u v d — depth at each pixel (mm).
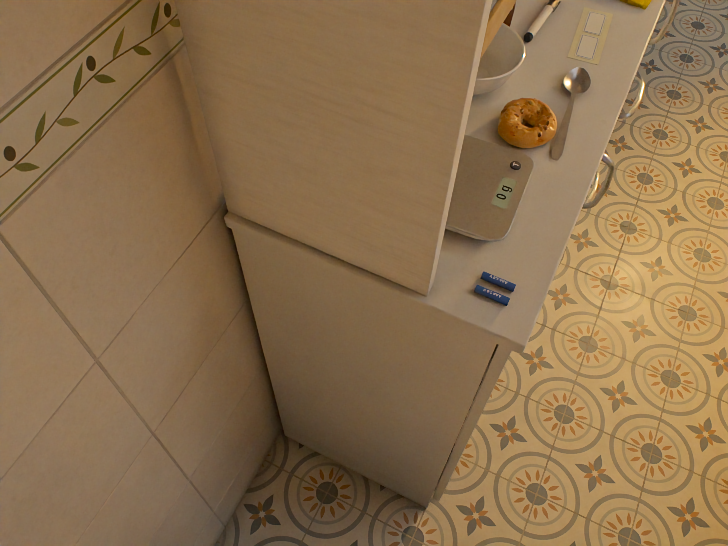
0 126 486
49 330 633
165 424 966
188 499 1186
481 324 763
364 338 955
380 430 1240
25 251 562
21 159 517
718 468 1577
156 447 969
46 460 717
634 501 1531
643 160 2133
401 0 476
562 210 860
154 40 606
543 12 1071
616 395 1677
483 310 774
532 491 1541
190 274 853
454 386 939
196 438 1103
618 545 1477
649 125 2223
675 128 2217
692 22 2541
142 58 601
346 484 1543
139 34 585
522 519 1505
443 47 491
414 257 729
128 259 709
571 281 1868
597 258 1914
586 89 976
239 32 581
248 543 1468
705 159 2139
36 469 706
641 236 1961
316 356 1099
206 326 962
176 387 951
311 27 537
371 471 1491
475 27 465
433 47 495
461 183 843
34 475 707
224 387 1129
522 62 1023
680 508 1524
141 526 1035
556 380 1698
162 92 648
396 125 580
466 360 860
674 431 1627
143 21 583
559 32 1066
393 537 1479
